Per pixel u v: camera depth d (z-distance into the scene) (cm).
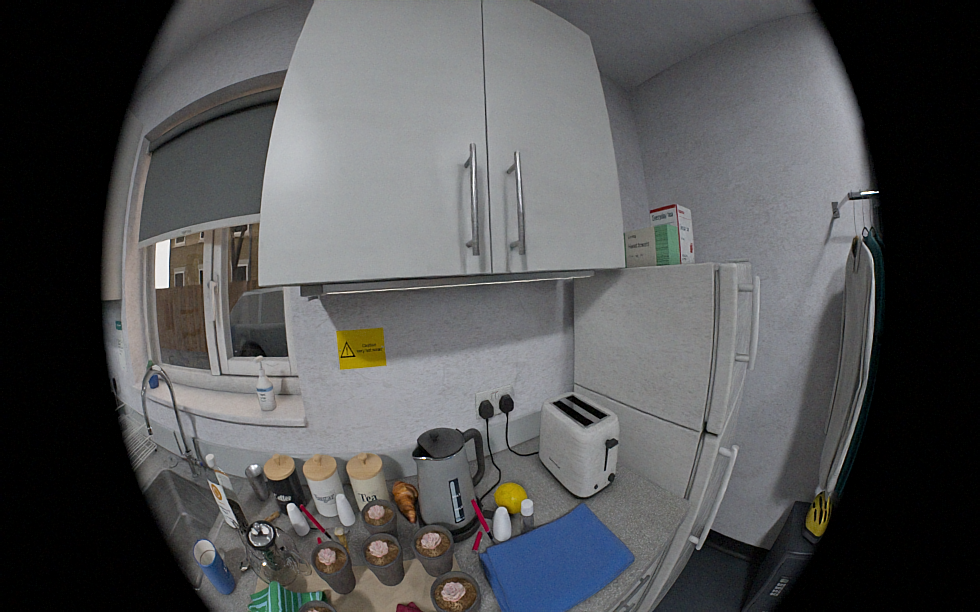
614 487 54.5
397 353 68.8
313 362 57.3
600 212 60.1
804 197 38.2
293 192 30.6
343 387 61.1
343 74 33.3
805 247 40.8
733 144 72.5
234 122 46.9
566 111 56.2
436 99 41.6
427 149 41.0
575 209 56.0
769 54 33.7
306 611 12.1
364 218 36.3
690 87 87.9
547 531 43.4
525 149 50.1
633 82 119.7
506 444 82.1
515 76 49.6
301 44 28.2
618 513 45.1
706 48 69.8
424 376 72.2
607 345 75.2
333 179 33.8
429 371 72.9
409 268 39.6
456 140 43.4
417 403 70.8
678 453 47.2
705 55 72.1
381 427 65.4
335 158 33.8
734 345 36.8
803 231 41.2
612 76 119.0
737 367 41.6
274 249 29.2
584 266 56.9
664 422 53.2
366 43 34.8
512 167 45.7
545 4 77.6
